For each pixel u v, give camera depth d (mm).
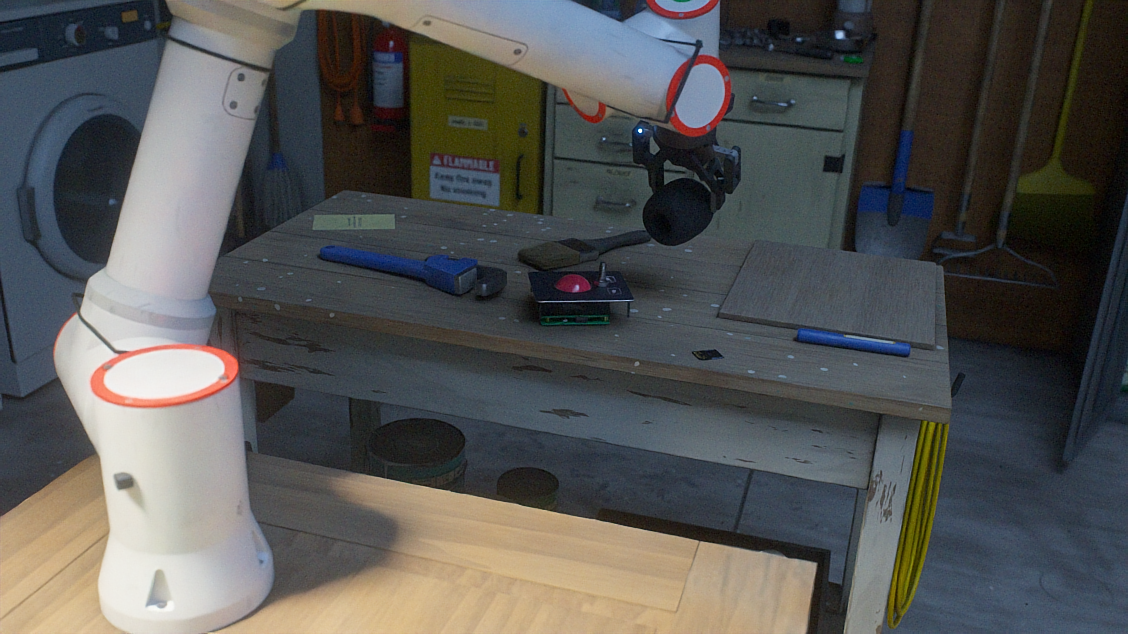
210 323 1027
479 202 3267
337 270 1534
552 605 981
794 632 943
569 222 1781
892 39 3193
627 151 3004
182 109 945
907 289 1526
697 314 1435
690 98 1058
